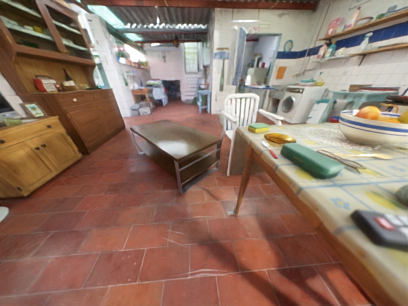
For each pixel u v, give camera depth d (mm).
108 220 1012
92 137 1984
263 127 619
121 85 3644
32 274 731
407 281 162
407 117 414
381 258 183
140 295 653
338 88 2580
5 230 953
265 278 703
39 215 1059
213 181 1390
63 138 1567
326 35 2640
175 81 8341
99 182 1400
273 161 409
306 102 2890
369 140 460
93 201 1176
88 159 1825
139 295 653
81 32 2027
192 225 968
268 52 4780
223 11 2920
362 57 2200
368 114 441
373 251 191
